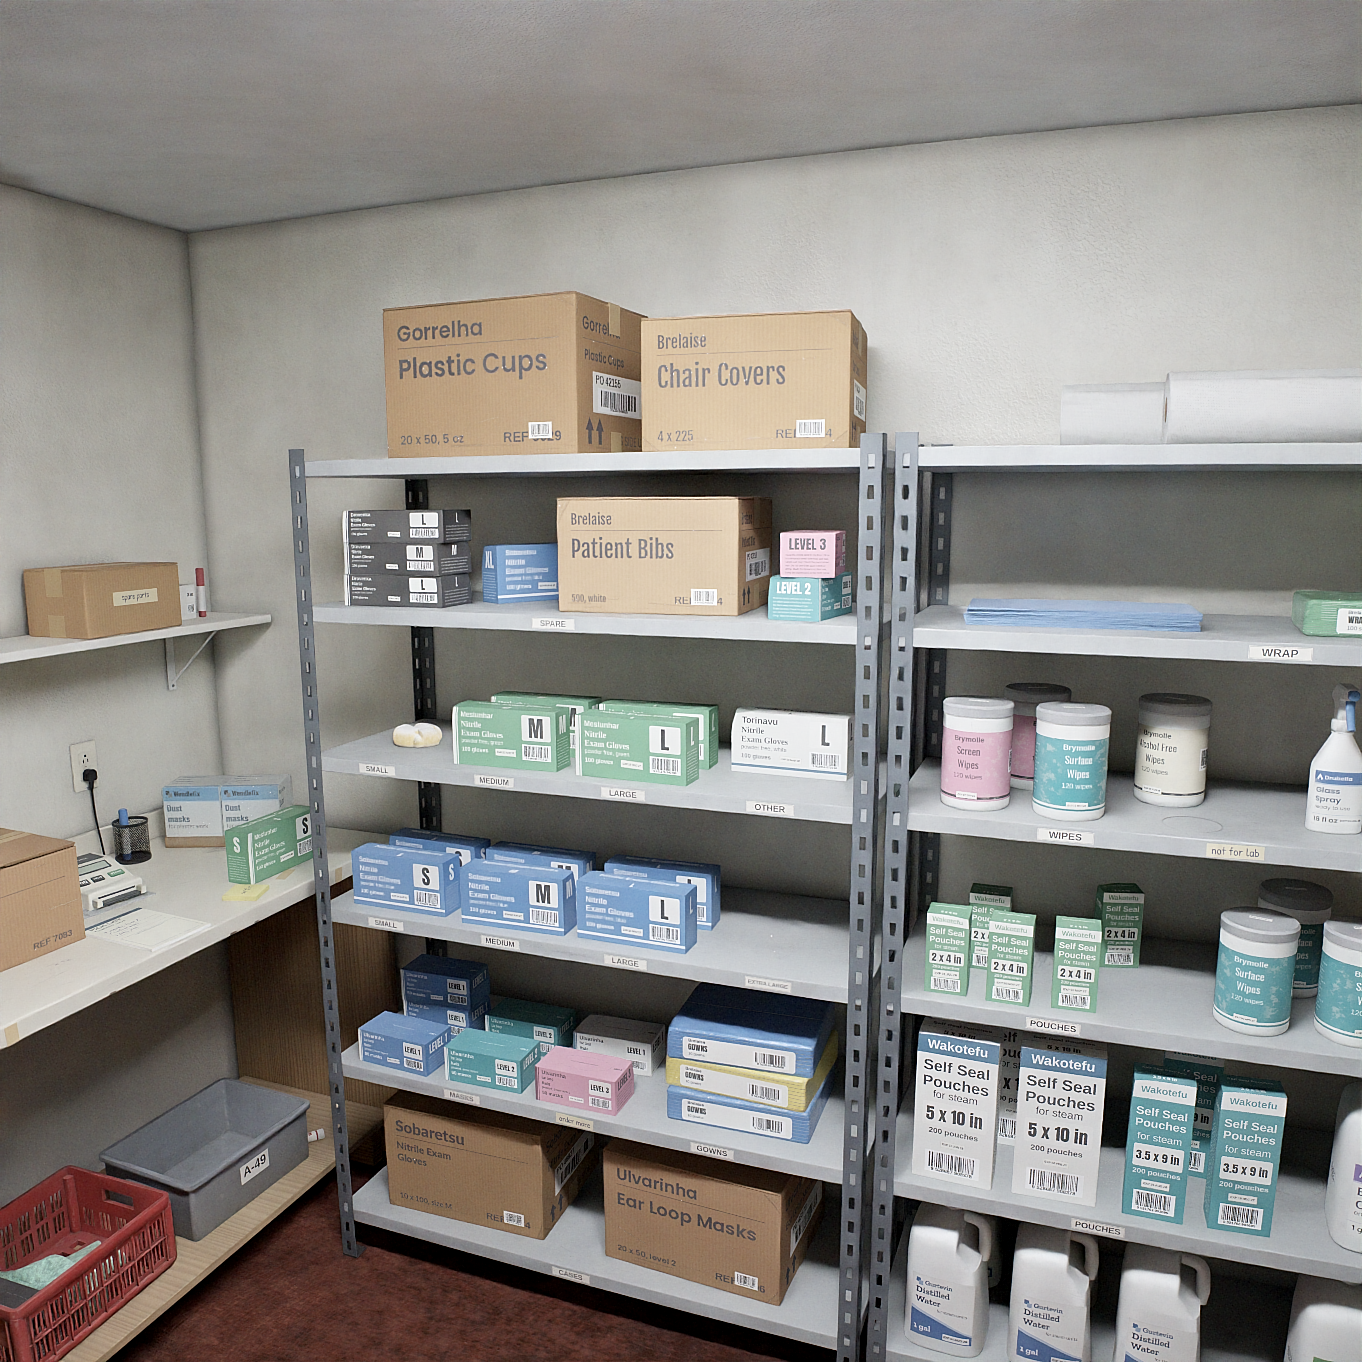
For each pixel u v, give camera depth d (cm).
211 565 294.5
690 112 197.3
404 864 237.1
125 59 167.8
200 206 255.0
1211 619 199.0
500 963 281.0
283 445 280.0
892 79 181.1
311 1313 236.8
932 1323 207.9
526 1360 224.0
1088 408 193.3
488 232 250.6
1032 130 206.0
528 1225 242.8
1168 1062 201.0
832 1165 208.3
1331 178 190.8
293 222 268.7
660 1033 246.5
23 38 158.2
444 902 235.0
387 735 256.6
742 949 218.4
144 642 276.4
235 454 285.9
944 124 203.3
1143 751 195.6
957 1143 200.9
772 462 190.4
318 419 275.0
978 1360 206.2
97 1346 208.5
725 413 198.1
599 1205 255.1
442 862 233.9
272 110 192.7
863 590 187.9
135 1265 221.8
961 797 192.1
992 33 162.2
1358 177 189.3
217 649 298.3
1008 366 215.6
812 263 225.9
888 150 217.1
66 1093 260.1
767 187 226.7
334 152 217.4
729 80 181.9
